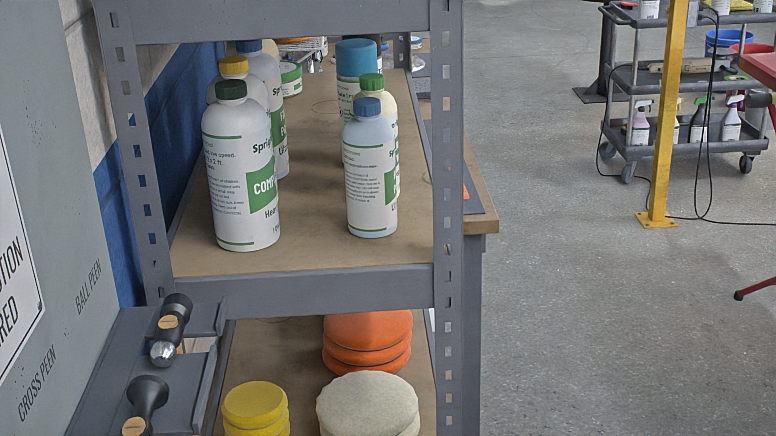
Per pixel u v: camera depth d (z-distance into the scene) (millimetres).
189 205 1282
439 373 1153
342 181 1343
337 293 1095
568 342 3200
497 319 3360
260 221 1125
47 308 747
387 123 1117
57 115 798
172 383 833
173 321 881
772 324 3257
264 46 1384
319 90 1779
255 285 1085
